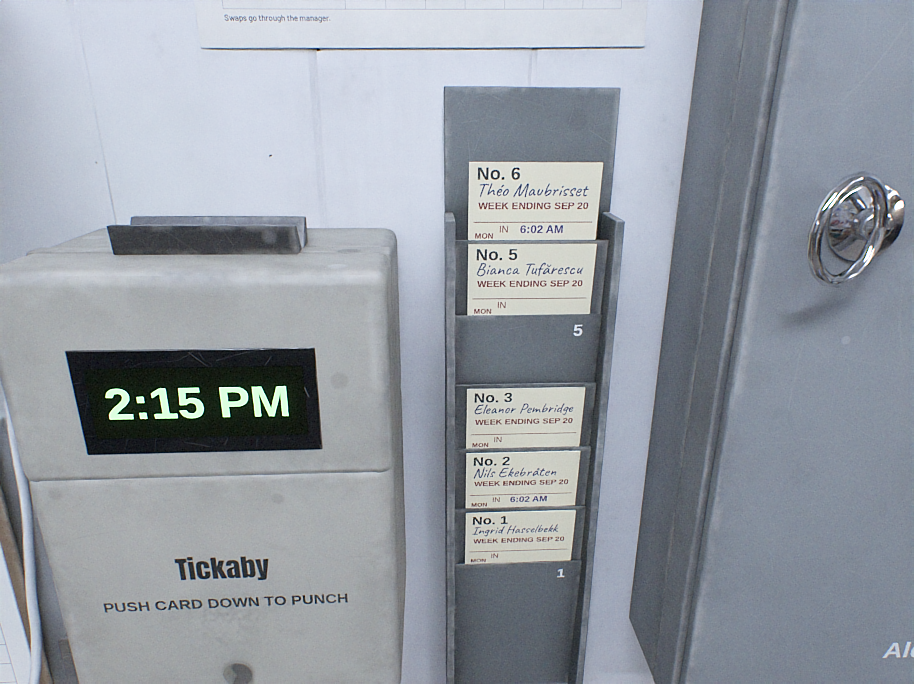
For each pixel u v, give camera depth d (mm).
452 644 520
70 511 355
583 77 418
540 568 516
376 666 406
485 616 535
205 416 340
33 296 314
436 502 522
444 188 432
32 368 326
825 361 374
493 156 426
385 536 375
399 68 410
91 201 426
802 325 365
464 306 440
